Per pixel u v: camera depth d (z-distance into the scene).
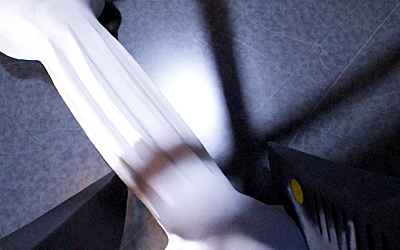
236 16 0.144
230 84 0.134
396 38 0.140
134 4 0.146
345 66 0.136
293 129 0.129
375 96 0.133
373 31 0.141
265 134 0.128
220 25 0.142
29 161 0.125
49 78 0.135
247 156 0.126
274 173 0.106
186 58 0.138
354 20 0.143
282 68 0.136
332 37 0.140
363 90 0.133
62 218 0.075
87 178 0.124
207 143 0.127
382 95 0.133
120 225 0.101
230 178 0.123
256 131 0.129
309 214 0.082
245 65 0.137
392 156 0.125
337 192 0.064
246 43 0.140
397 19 0.143
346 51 0.138
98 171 0.124
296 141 0.127
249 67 0.137
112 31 0.142
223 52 0.139
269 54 0.138
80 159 0.126
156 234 0.118
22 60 0.138
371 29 0.141
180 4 0.145
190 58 0.138
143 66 0.137
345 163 0.125
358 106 0.131
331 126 0.129
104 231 0.091
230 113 0.131
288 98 0.132
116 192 0.102
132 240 0.117
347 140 0.127
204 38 0.141
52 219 0.075
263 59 0.138
